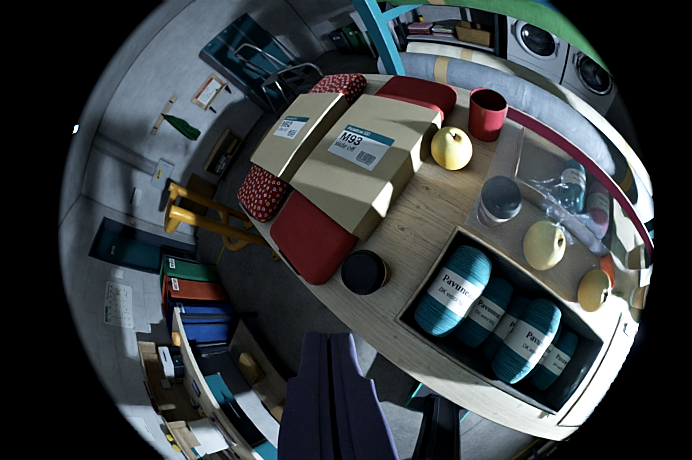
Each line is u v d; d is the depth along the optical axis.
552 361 0.122
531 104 0.315
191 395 0.621
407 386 0.950
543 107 0.285
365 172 0.334
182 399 0.554
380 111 0.361
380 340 0.316
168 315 1.102
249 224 1.952
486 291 0.216
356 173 0.342
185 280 1.481
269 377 1.171
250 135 2.745
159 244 1.979
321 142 0.406
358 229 0.325
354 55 2.250
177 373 0.615
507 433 0.418
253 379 1.121
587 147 0.211
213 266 2.224
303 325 1.389
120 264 0.900
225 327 1.490
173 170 1.995
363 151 0.348
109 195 0.979
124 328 0.527
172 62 0.925
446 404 0.597
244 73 1.790
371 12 0.277
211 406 0.490
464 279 0.177
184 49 0.928
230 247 1.422
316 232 0.356
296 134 0.460
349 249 0.358
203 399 0.534
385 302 0.333
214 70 1.611
